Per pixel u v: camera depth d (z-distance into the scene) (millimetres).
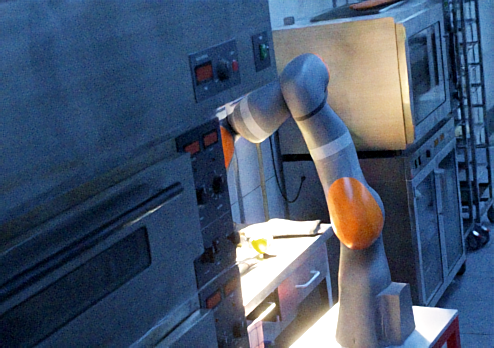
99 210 1877
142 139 1765
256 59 2185
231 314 2438
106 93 1667
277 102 2860
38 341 1709
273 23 4859
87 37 1621
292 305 3396
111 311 1907
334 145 2789
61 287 2125
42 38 1516
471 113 5711
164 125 1834
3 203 1428
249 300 3076
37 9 1506
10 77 1447
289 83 2729
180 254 2146
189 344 2174
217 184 2357
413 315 2930
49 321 1929
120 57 1707
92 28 1634
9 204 1440
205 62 1972
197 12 1955
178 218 2141
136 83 1751
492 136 8555
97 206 1871
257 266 3376
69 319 1790
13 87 1453
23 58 1474
